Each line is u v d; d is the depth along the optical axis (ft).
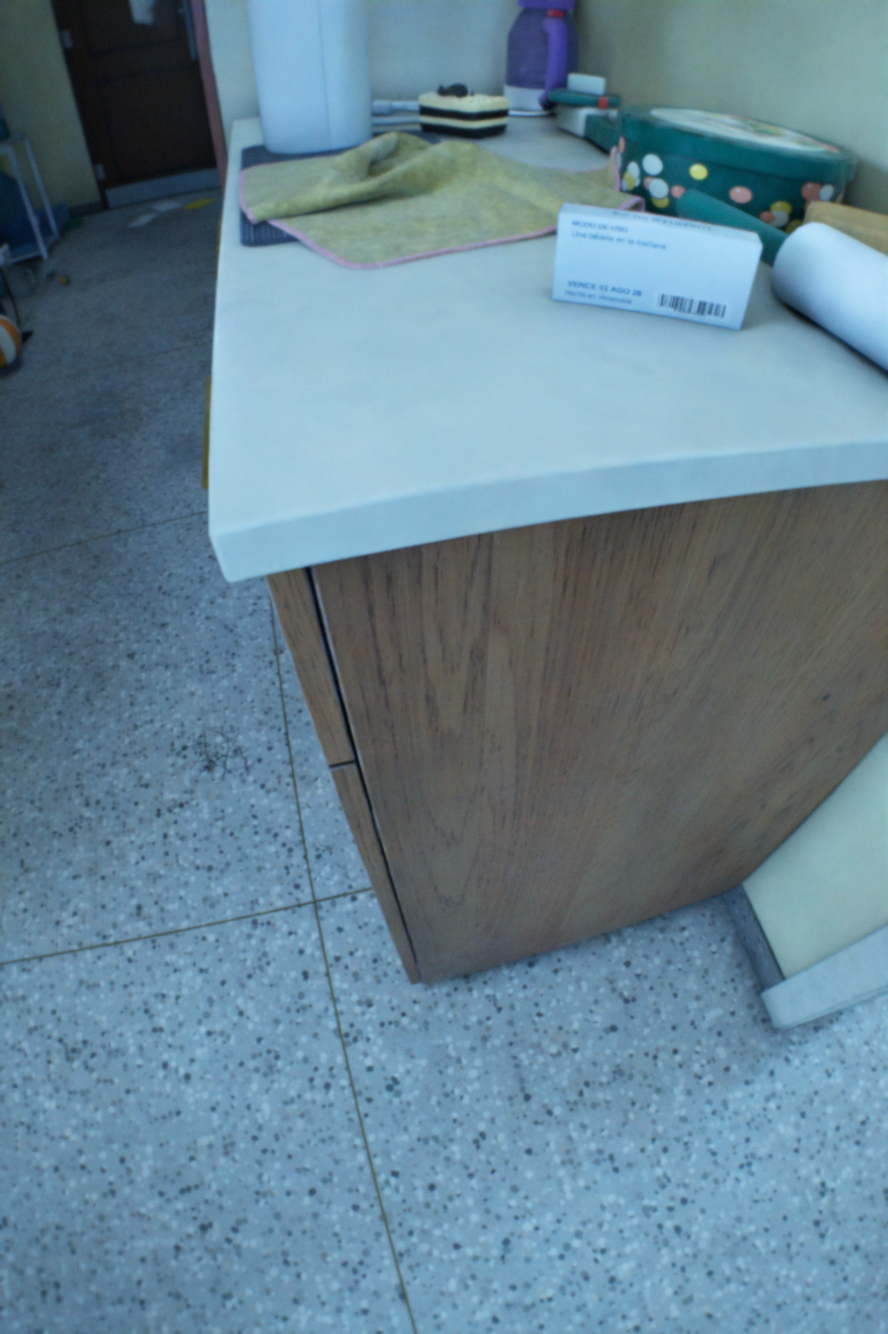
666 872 2.389
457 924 2.134
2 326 6.138
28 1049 2.665
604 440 0.767
